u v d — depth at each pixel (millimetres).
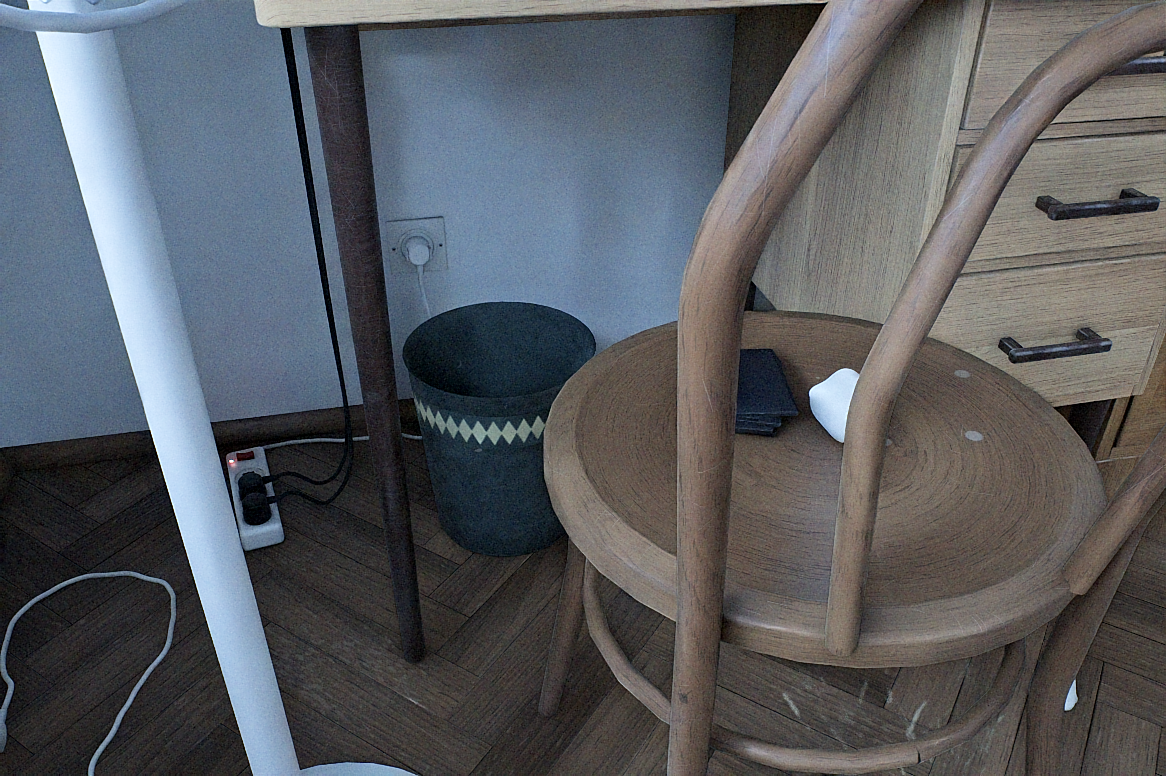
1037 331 1012
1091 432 1155
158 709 1055
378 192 1341
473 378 1344
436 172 1345
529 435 1148
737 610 563
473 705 1062
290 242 1350
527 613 1181
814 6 1075
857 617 521
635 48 1317
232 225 1318
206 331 1391
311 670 1104
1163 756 1004
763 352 785
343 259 832
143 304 499
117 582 1224
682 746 609
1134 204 907
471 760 1002
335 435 1504
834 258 1103
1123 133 916
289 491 1279
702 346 392
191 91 1216
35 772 985
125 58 1178
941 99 860
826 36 325
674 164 1421
